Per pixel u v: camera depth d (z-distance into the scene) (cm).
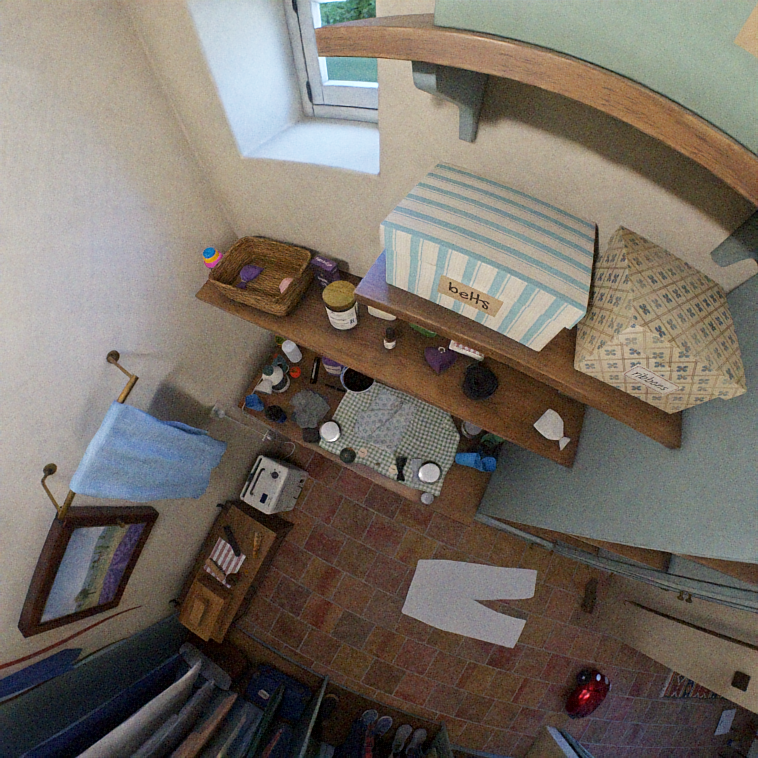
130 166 44.7
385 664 155.2
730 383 22.1
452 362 70.1
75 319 49.5
